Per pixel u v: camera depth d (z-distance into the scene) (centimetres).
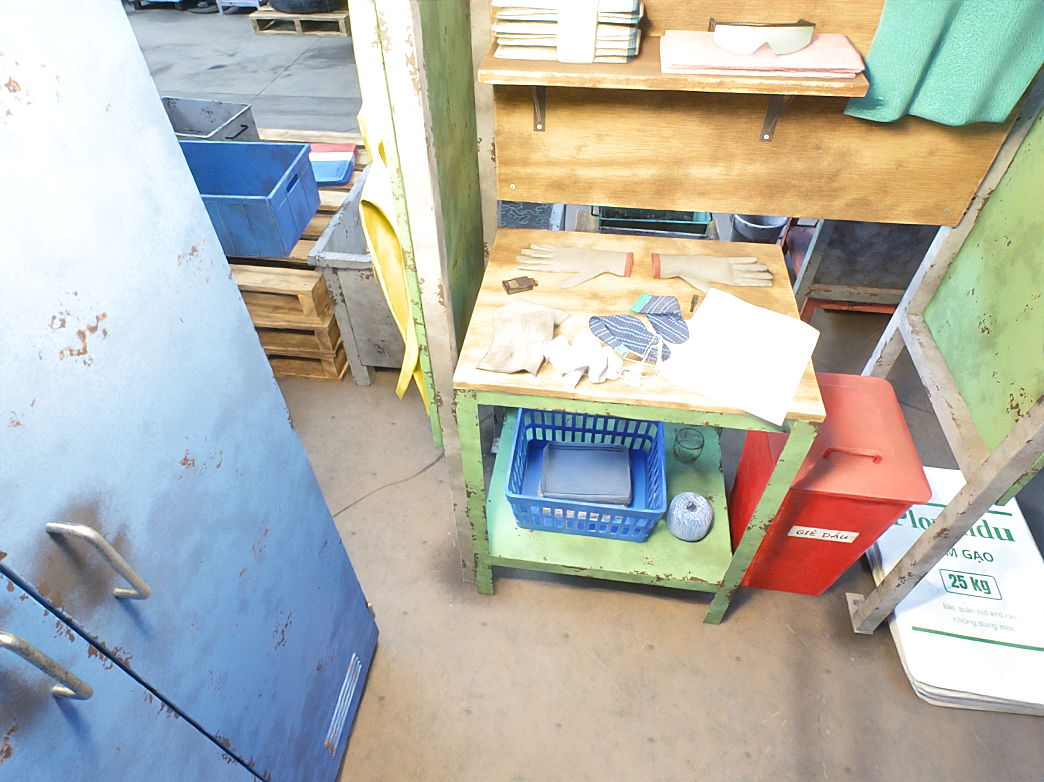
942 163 119.5
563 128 125.3
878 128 116.7
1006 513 173.3
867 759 136.9
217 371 74.8
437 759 138.5
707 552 150.5
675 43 100.9
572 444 163.0
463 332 137.1
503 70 100.4
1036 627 151.0
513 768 137.0
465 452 122.1
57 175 50.4
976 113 101.9
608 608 161.9
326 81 423.5
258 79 428.4
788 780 134.5
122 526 61.4
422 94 77.4
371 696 147.9
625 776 135.5
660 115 120.7
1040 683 142.2
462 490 137.1
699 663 151.8
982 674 143.6
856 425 135.8
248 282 196.5
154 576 66.9
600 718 143.7
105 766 62.1
